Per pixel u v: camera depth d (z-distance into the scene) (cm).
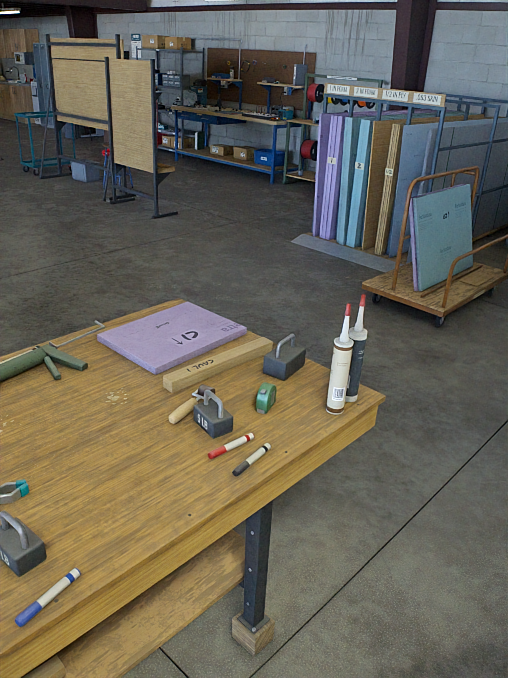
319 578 213.0
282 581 211.1
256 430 145.6
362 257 546.2
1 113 1443.8
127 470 129.5
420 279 423.8
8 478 124.9
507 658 185.6
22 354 163.6
